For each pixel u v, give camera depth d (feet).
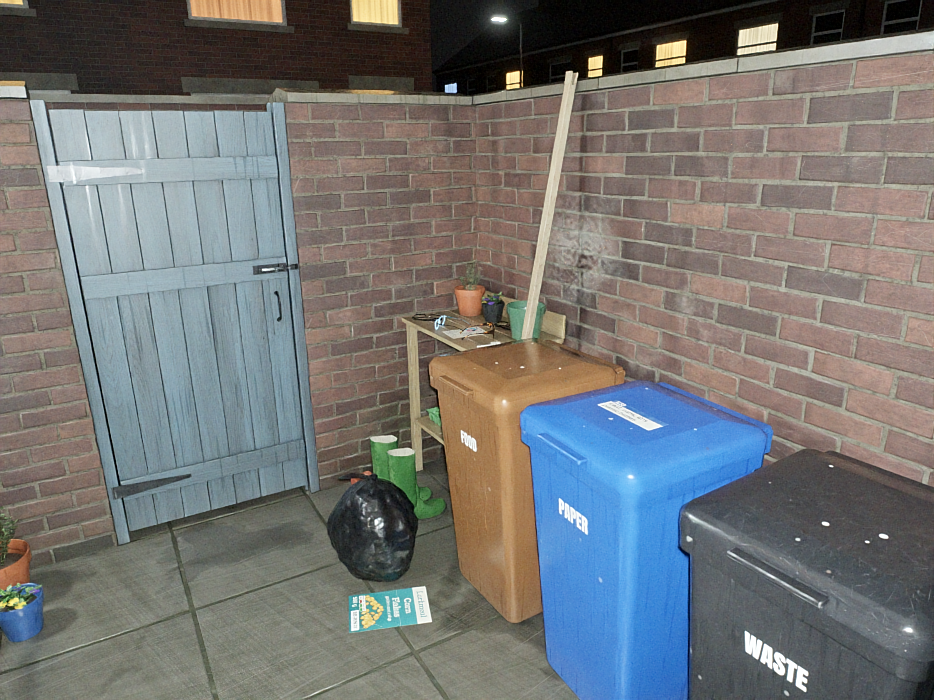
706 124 6.546
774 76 5.837
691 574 4.478
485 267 10.695
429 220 10.275
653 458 4.945
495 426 6.542
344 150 9.313
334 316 9.864
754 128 6.101
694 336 7.126
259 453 9.838
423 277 10.468
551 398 6.557
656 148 7.156
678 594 5.545
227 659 7.036
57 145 7.662
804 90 5.616
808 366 6.023
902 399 5.334
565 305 9.024
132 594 8.097
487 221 10.417
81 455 8.570
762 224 6.188
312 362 9.876
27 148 7.453
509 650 7.098
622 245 7.864
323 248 9.518
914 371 5.215
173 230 8.527
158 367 8.858
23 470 8.256
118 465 8.912
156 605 7.892
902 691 3.386
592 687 6.042
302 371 9.858
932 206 4.909
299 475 10.330
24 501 8.361
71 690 6.648
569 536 5.791
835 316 5.712
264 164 8.838
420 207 10.133
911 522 3.987
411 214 10.092
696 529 4.226
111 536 9.020
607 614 5.518
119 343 8.538
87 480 8.676
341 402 10.285
